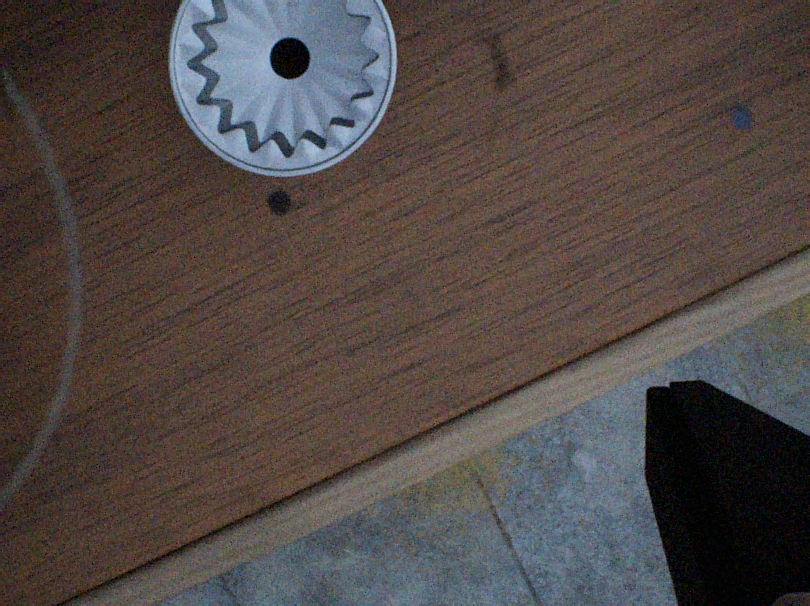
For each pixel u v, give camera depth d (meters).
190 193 0.287
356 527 1.268
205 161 0.285
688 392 0.096
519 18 0.281
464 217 0.291
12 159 0.283
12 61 0.278
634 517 1.281
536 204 0.291
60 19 0.276
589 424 1.255
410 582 1.285
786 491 0.079
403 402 0.301
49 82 0.279
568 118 0.287
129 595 0.310
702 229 0.295
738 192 0.293
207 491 0.303
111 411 0.298
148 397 0.297
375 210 0.290
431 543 1.276
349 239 0.291
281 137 0.251
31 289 0.290
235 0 0.250
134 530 0.305
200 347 0.295
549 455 1.261
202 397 0.298
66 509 0.303
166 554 0.310
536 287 0.296
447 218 0.291
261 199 0.288
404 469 0.306
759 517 0.076
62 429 0.298
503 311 0.297
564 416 1.252
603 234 0.294
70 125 0.282
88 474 0.301
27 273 0.289
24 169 0.284
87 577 0.307
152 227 0.288
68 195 0.285
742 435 0.088
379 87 0.236
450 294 0.295
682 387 0.097
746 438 0.087
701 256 0.296
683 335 0.301
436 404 0.301
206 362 0.296
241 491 0.304
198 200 0.287
